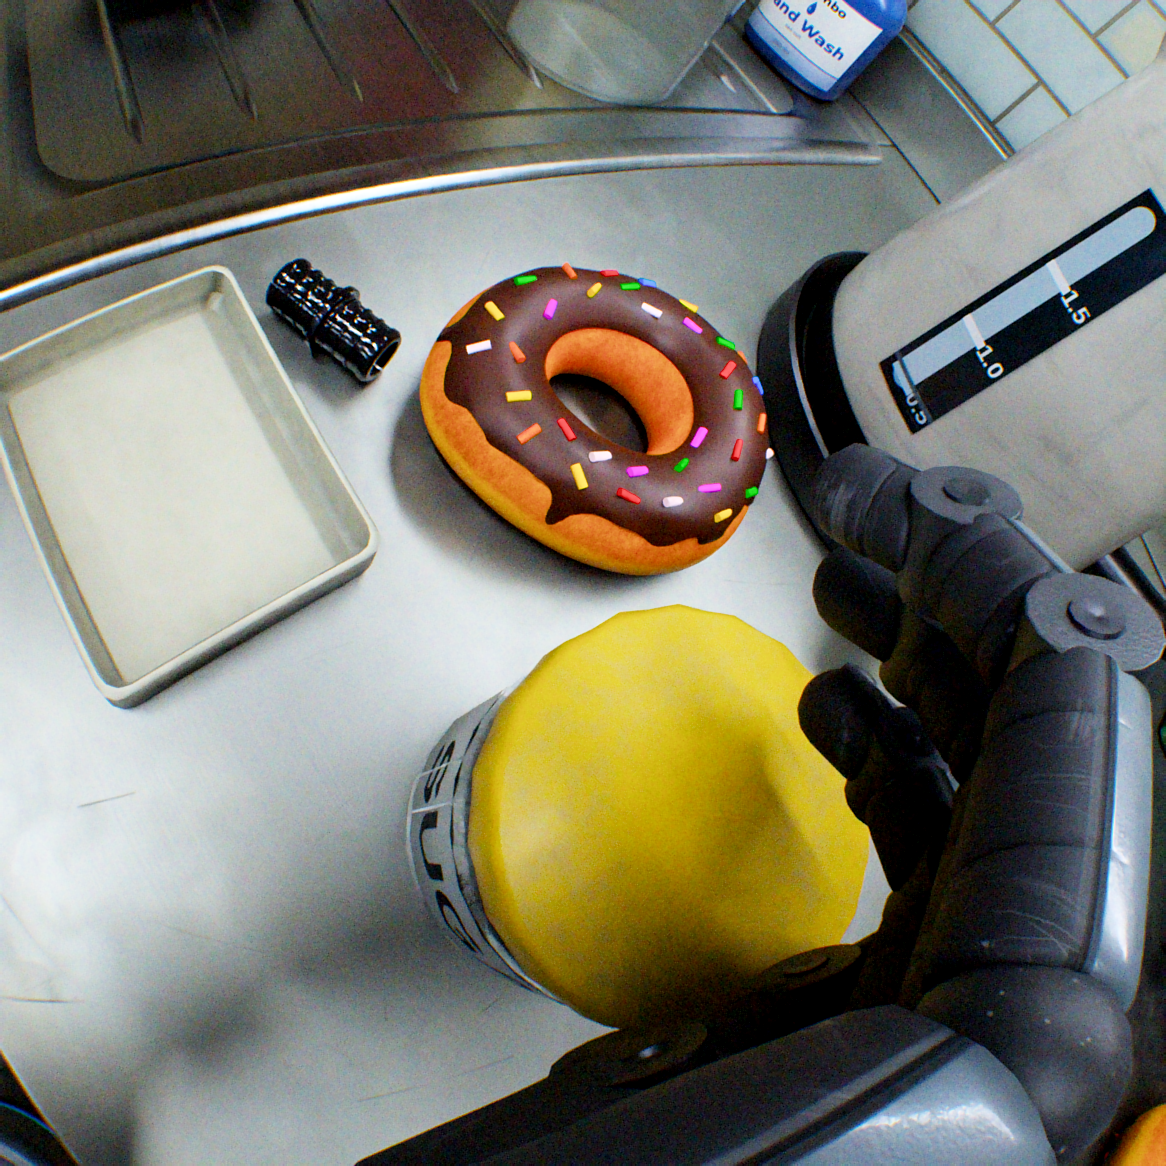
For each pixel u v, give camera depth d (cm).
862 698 12.5
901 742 11.8
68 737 14.7
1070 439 20.8
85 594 15.6
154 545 16.9
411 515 20.8
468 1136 6.8
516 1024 17.4
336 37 26.1
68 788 14.3
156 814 15.2
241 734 16.8
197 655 15.6
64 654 15.2
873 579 11.7
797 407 26.7
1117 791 5.2
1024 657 7.2
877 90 43.1
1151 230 16.4
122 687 14.4
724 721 14.1
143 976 13.6
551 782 12.2
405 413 21.7
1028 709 6.3
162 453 17.6
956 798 9.9
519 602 21.5
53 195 17.8
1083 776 5.3
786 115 38.2
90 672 14.2
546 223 26.9
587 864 12.0
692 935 12.4
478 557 21.3
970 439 22.9
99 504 16.4
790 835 13.9
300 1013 15.1
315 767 17.4
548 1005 17.9
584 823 12.2
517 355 19.6
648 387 23.3
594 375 23.9
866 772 12.0
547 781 12.2
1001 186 21.2
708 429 21.7
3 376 15.3
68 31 20.0
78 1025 12.4
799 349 27.9
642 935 12.0
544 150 27.7
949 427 23.2
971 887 5.1
